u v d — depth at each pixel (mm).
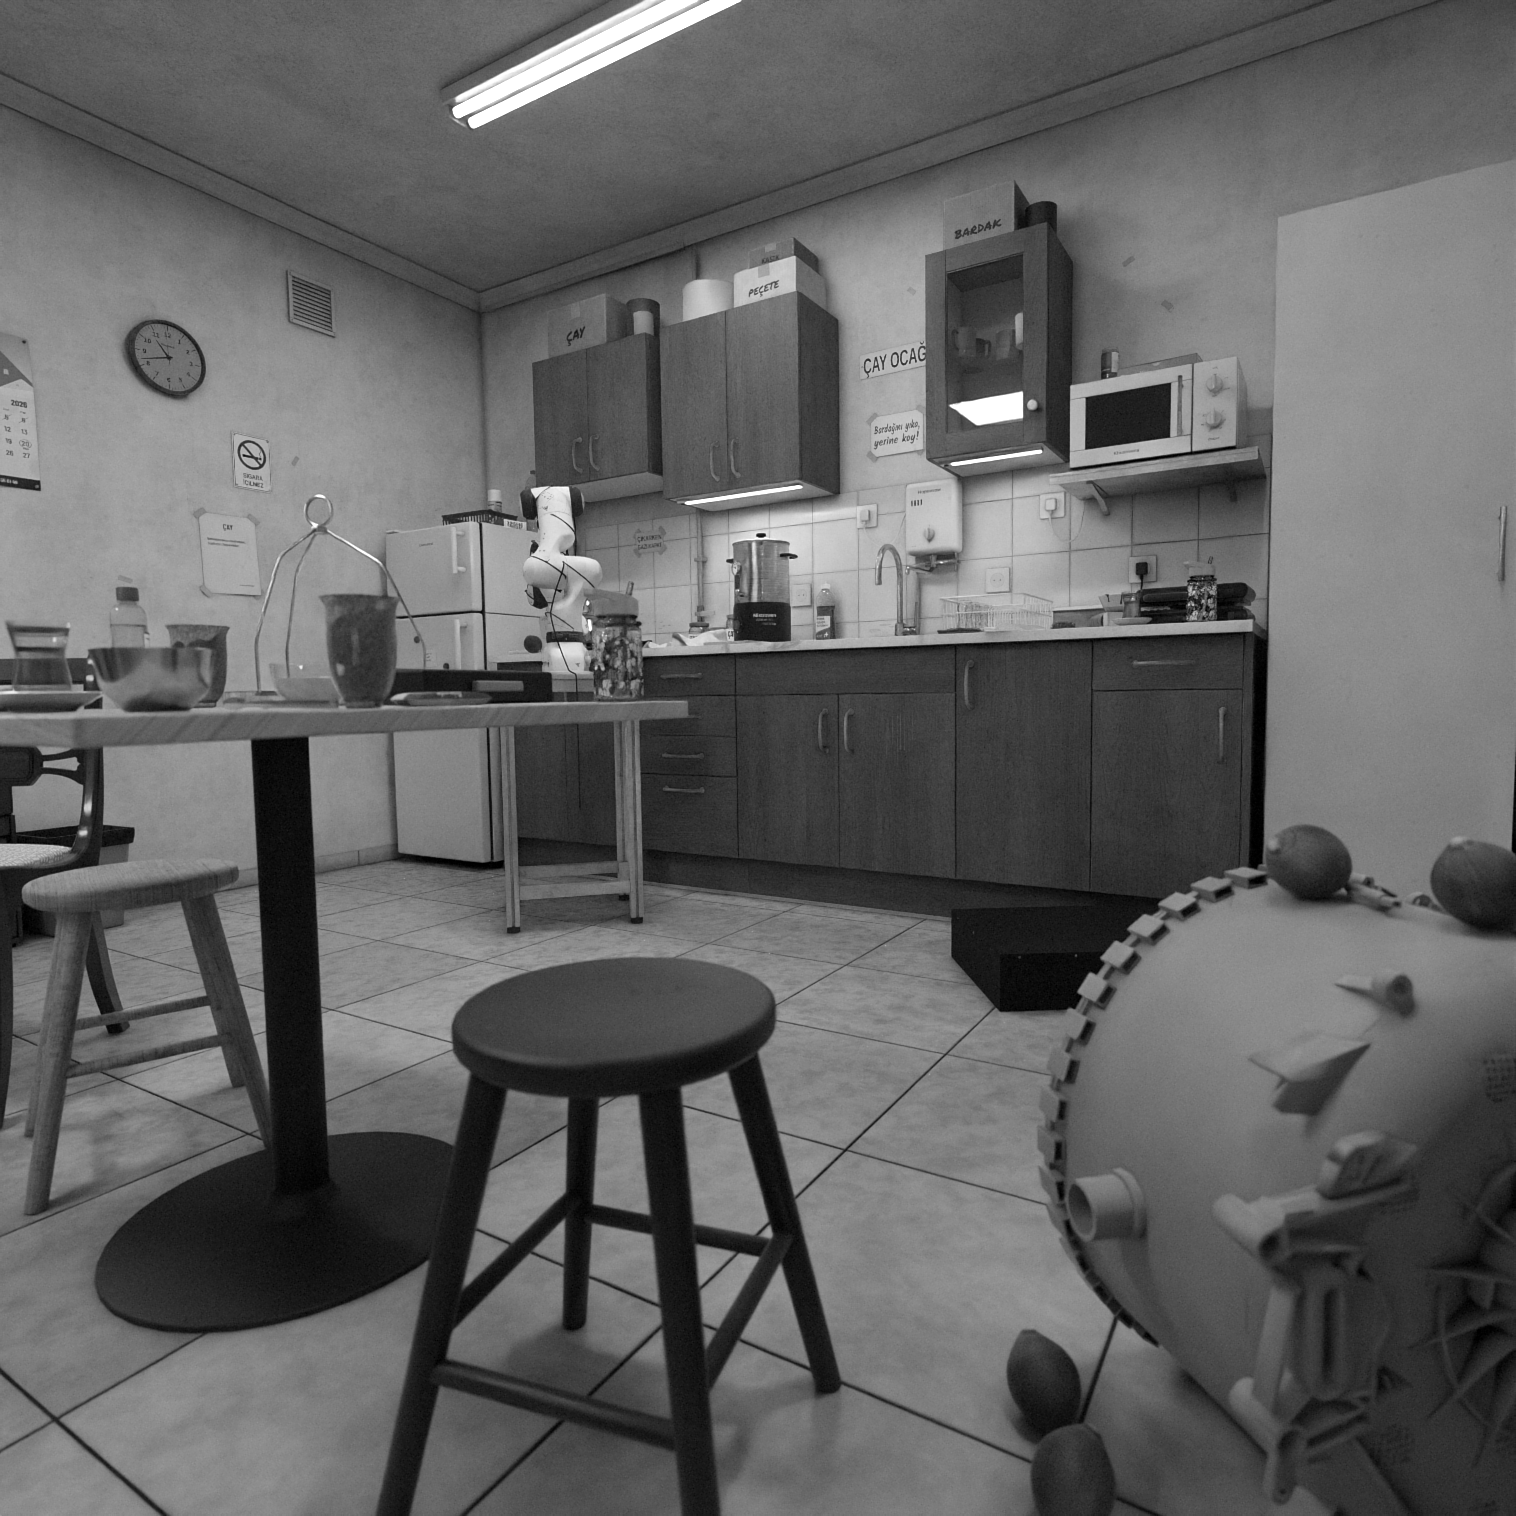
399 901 3330
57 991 1371
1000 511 3274
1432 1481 683
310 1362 1020
